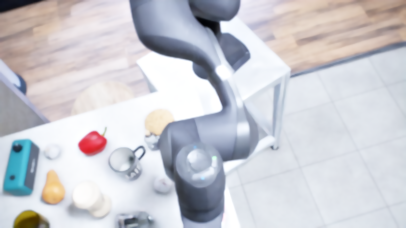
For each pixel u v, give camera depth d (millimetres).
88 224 1113
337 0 2370
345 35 2236
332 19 2304
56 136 1270
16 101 1608
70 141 1254
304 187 1839
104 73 2320
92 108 1664
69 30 2528
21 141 1184
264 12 2396
